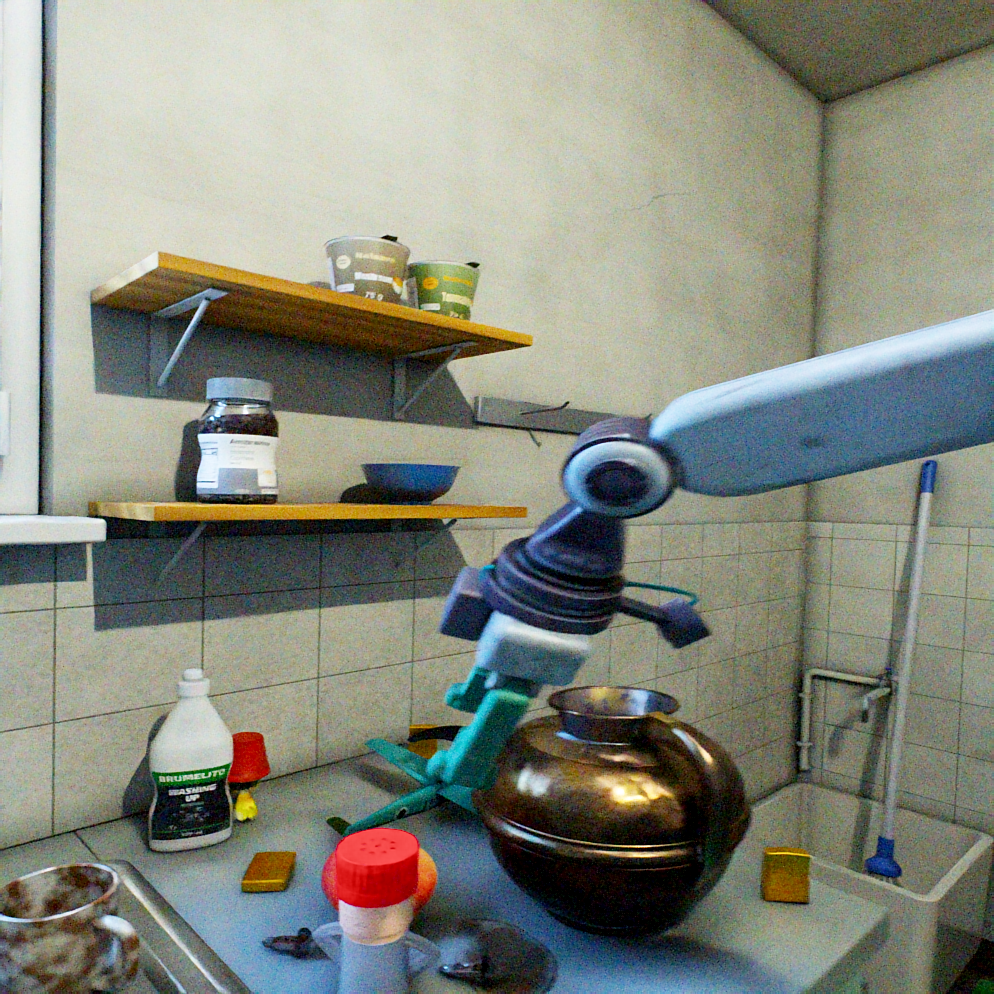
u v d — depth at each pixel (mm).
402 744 1079
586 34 1290
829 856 1866
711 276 1589
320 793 899
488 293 1163
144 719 834
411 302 960
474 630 375
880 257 1817
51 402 775
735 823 597
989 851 1595
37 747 764
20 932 501
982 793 1659
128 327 812
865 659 1837
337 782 934
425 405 1090
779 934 624
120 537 816
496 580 363
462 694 454
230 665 899
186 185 847
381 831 564
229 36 873
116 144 796
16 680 749
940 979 1427
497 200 1167
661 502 321
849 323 1870
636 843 556
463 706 456
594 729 625
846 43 1656
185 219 848
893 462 297
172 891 675
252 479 774
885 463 297
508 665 350
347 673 1011
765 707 1823
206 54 856
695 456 309
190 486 865
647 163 1422
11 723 748
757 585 1769
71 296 774
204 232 863
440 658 1120
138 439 824
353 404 1008
